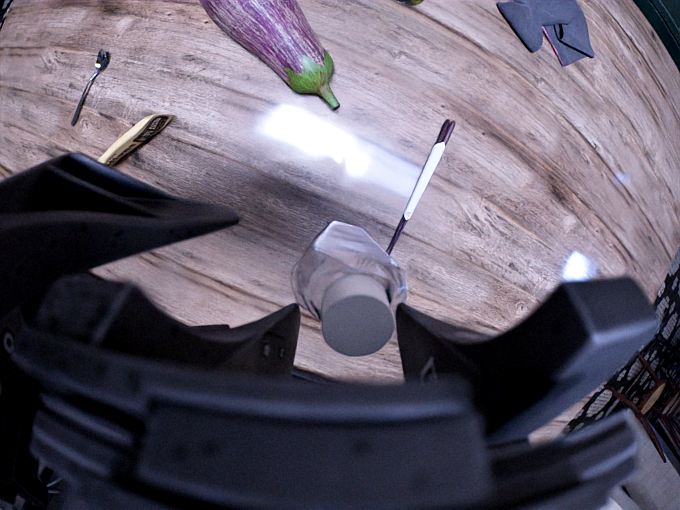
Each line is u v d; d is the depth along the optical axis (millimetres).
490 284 440
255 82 337
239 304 442
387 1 298
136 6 275
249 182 382
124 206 81
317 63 287
